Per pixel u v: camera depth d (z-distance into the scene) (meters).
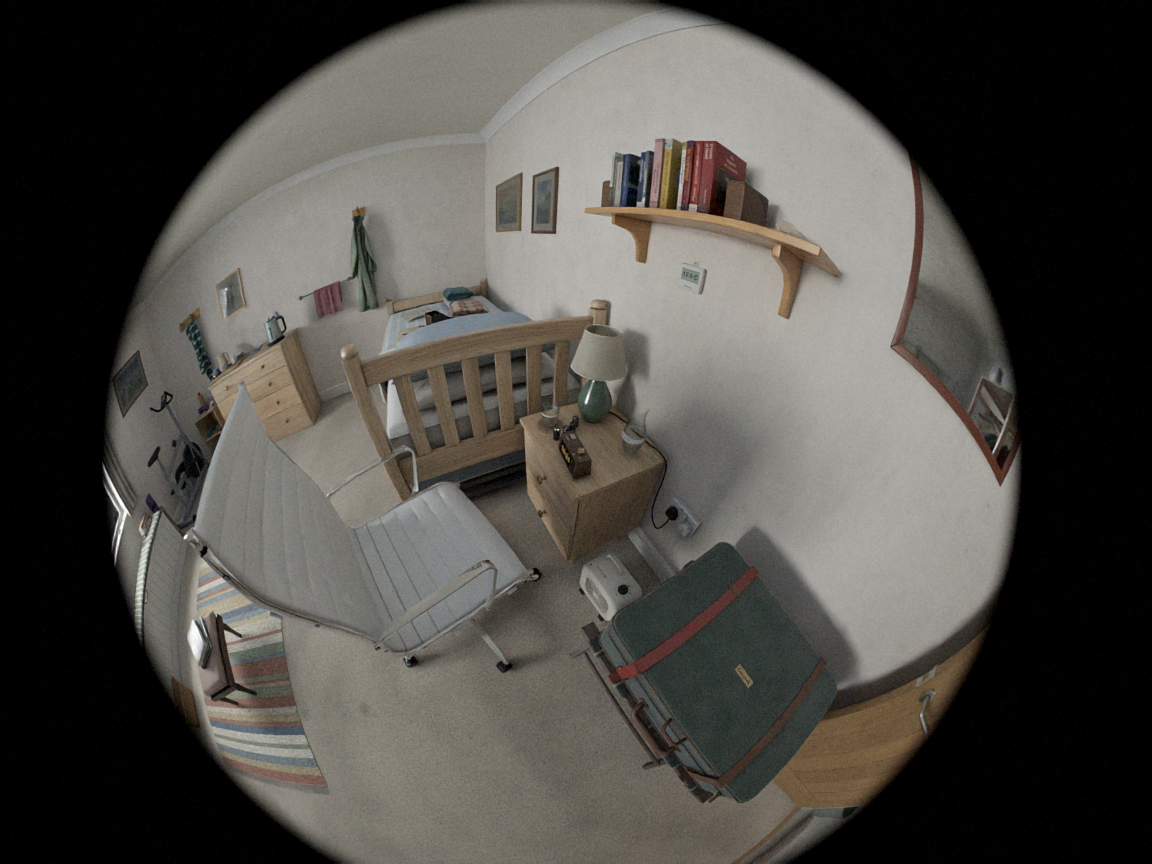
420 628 0.632
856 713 0.207
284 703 0.513
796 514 0.584
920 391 0.213
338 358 2.131
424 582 0.732
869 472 0.371
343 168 0.976
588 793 0.550
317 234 1.278
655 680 0.416
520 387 1.225
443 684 0.859
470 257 2.204
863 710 0.190
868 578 0.372
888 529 0.325
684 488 0.989
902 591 0.262
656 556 1.245
